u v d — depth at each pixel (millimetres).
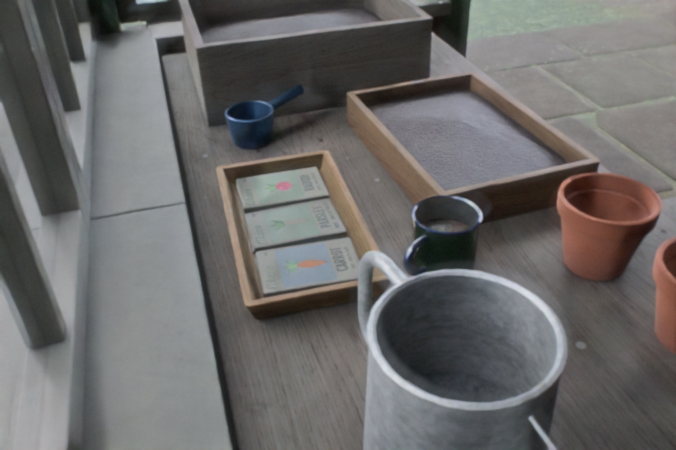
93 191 831
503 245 761
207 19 1245
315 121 1044
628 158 2504
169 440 517
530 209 811
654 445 534
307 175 867
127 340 610
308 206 805
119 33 1337
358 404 578
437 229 709
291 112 1064
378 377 427
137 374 575
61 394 507
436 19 1513
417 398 396
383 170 911
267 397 587
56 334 547
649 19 3823
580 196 722
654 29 3679
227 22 1251
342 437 550
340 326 659
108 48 1265
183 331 617
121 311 643
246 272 694
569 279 708
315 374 608
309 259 718
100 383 568
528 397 390
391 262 502
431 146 875
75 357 551
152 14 1391
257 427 561
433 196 721
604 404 570
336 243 741
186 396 553
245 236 777
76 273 632
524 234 778
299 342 643
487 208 785
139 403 548
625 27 3720
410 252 665
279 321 668
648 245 753
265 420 567
